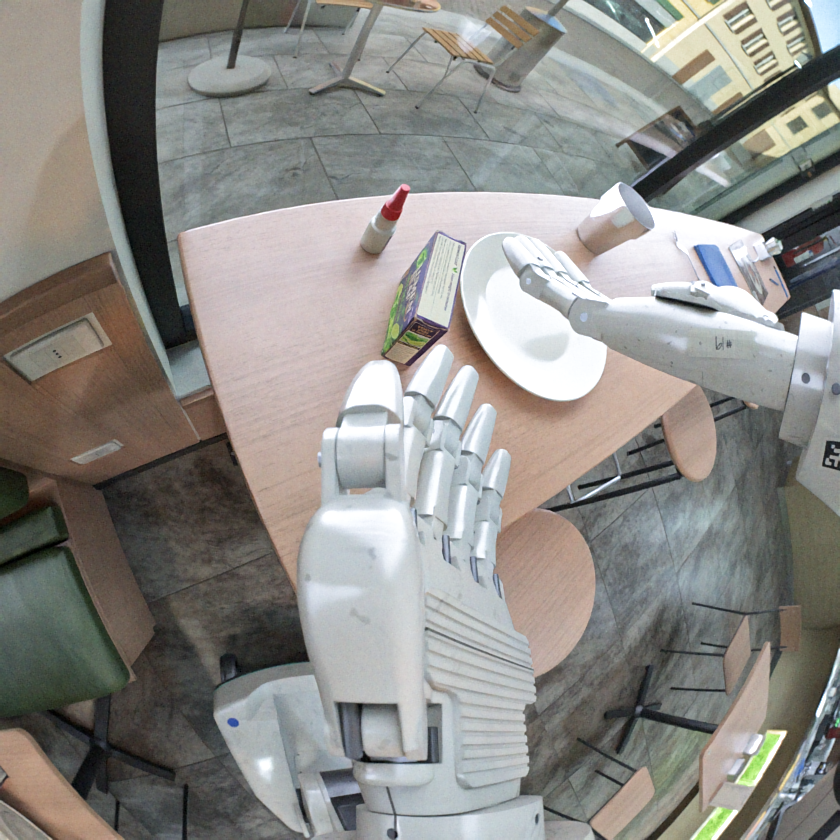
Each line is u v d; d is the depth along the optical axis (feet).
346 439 0.241
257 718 2.408
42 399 1.252
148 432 2.546
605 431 1.387
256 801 2.912
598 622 5.468
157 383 1.883
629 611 5.797
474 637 0.349
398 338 0.973
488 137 7.121
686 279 2.072
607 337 0.509
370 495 0.229
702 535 7.171
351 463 0.236
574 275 0.757
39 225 0.574
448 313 0.910
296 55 5.563
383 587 0.179
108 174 0.759
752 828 2.796
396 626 0.176
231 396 0.898
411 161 5.983
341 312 1.064
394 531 0.198
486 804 0.231
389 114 6.117
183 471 3.708
